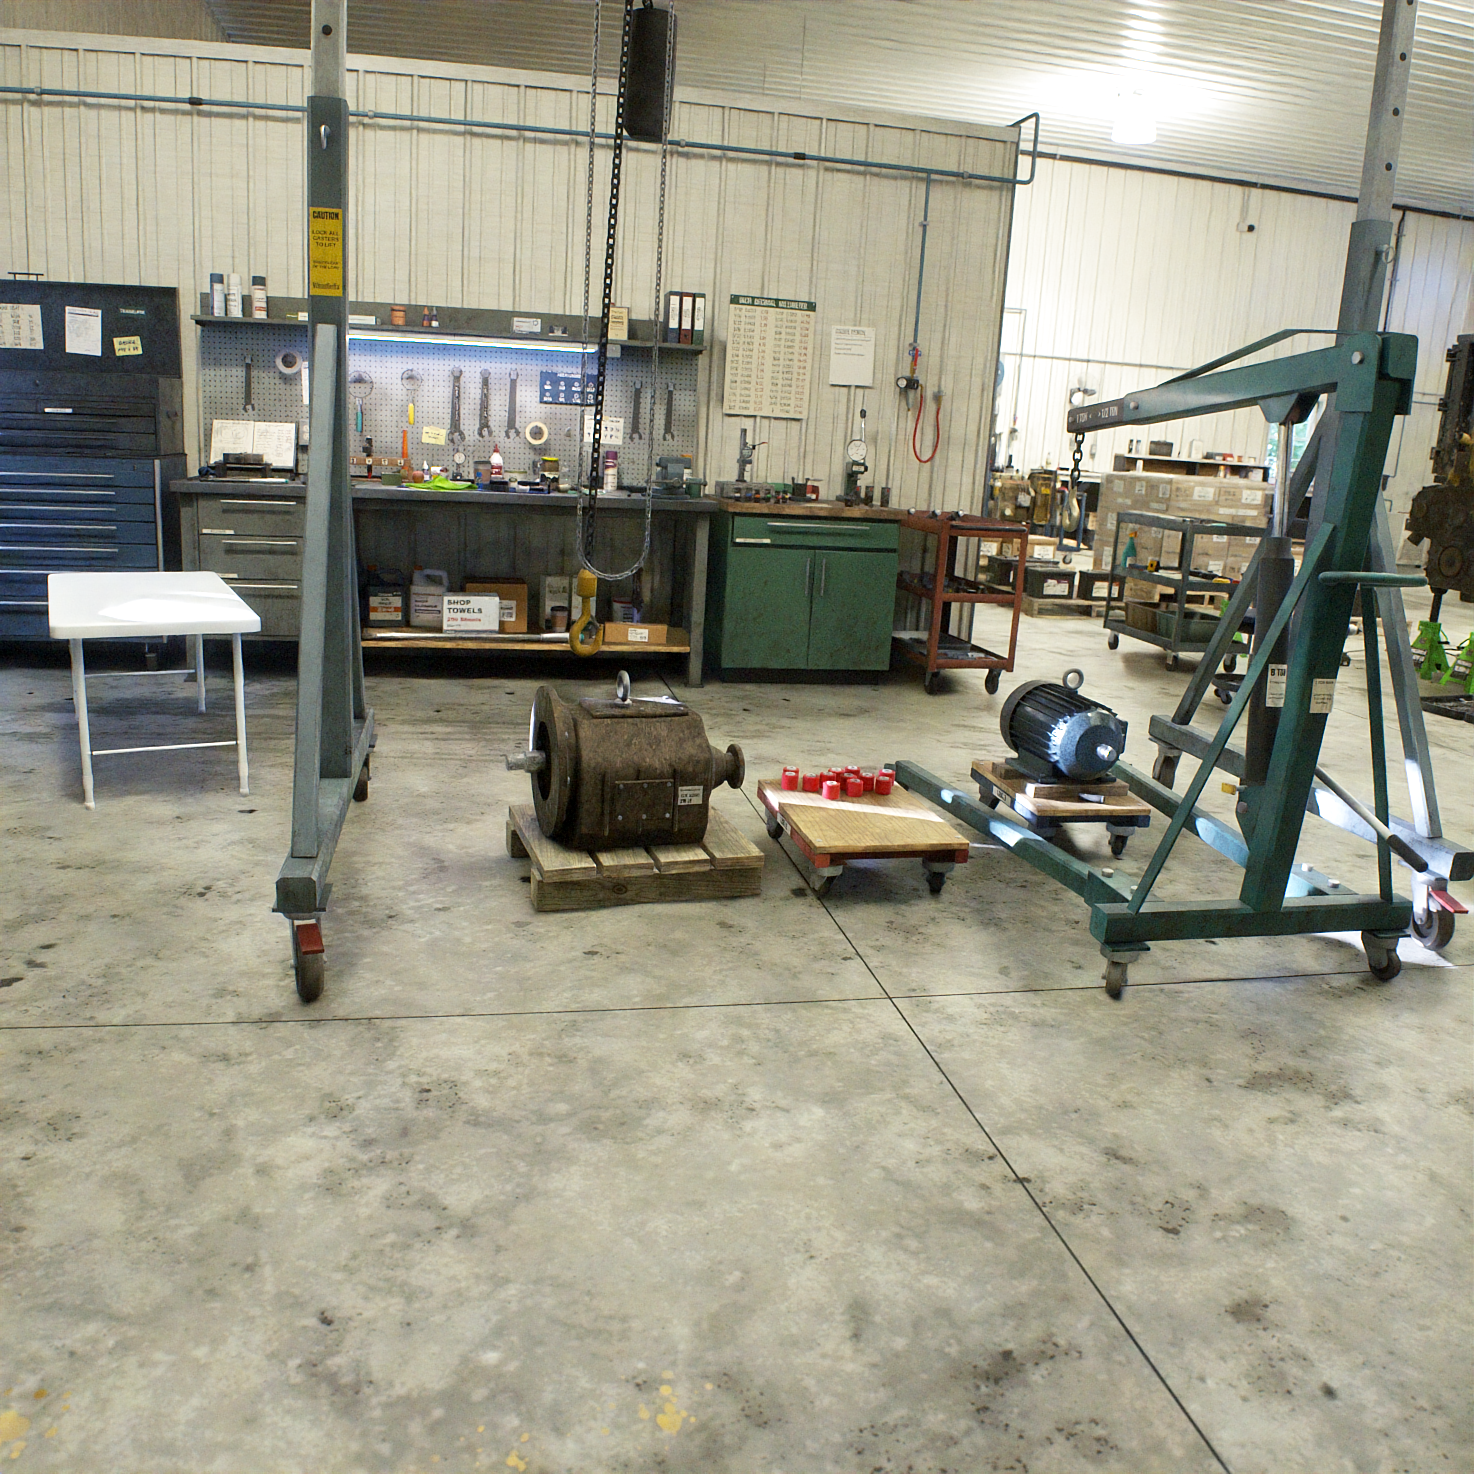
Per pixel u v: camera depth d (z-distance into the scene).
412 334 5.669
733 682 6.044
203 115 5.466
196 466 5.852
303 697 2.626
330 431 2.780
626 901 3.177
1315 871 3.131
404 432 5.911
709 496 6.177
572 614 6.103
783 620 5.932
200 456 5.828
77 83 5.322
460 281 5.886
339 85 2.730
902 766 4.088
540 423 6.038
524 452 6.103
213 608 3.895
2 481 5.132
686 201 6.000
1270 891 2.817
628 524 6.356
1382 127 3.268
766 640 5.941
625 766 3.150
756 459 6.386
